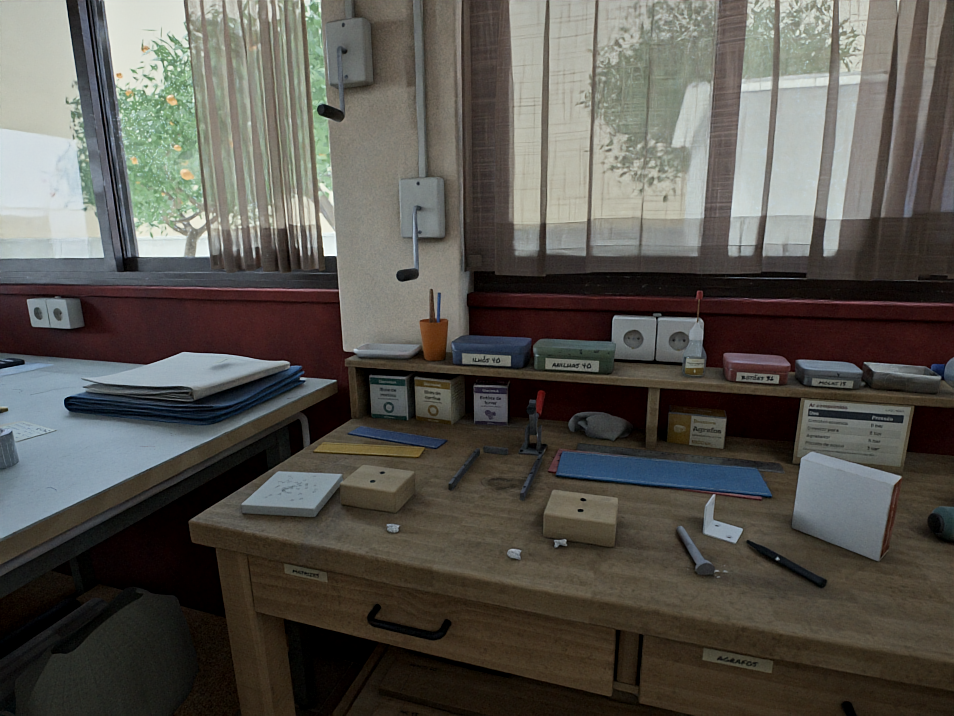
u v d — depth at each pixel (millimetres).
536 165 993
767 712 566
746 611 538
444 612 667
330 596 720
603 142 952
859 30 806
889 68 804
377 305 1181
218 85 1175
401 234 1094
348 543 671
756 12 839
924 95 796
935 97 793
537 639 634
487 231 1088
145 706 1039
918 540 655
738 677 567
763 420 1036
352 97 1093
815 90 867
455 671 1136
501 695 1074
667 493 790
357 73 1043
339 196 1151
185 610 1458
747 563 618
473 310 1168
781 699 558
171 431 902
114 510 789
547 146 984
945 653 475
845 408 834
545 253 1028
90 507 675
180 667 1133
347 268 1183
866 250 863
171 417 969
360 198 1137
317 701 1382
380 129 1090
